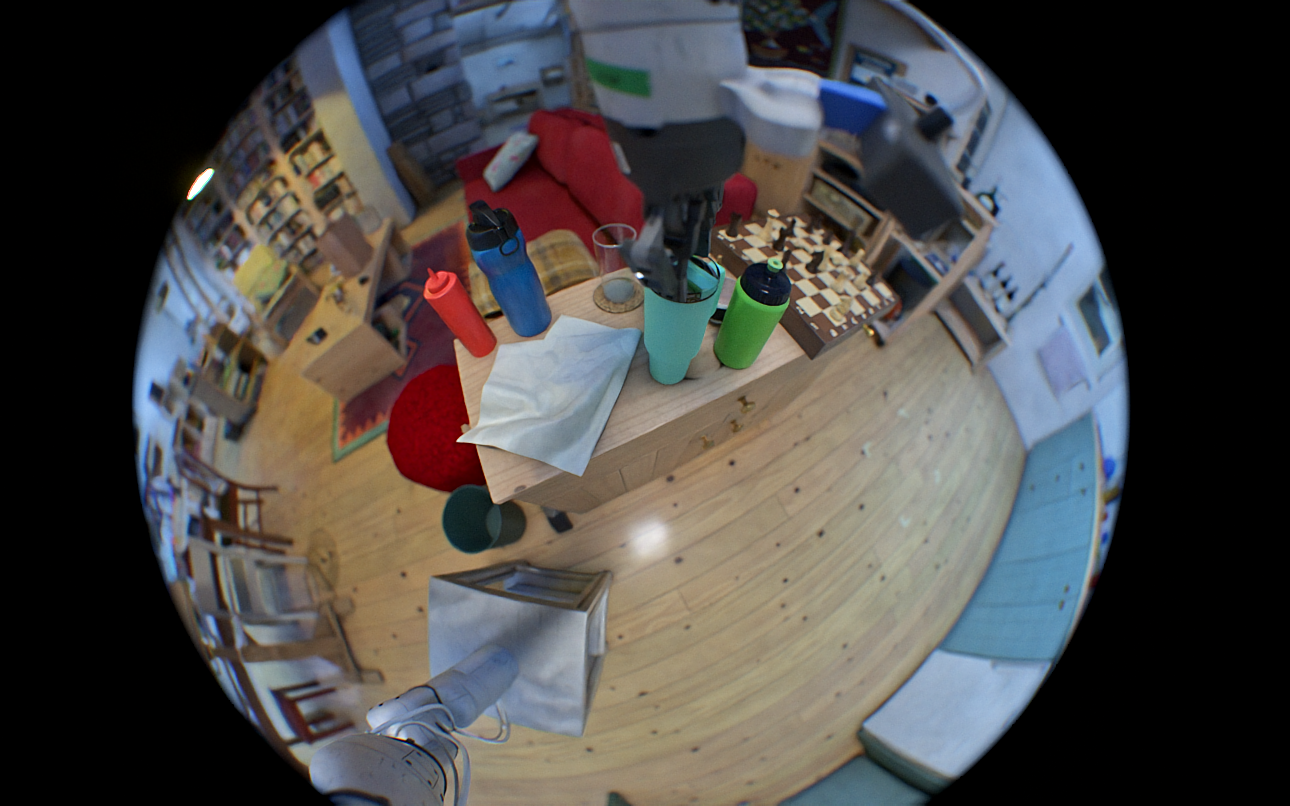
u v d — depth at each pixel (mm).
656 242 155
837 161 1079
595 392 384
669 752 598
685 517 1010
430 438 799
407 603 849
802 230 540
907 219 53
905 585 797
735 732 623
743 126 76
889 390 1189
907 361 1262
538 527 1005
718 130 90
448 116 1690
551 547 975
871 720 473
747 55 979
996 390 1164
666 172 115
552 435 361
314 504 998
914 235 56
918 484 981
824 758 451
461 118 1794
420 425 822
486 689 279
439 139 1882
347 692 542
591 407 385
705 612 865
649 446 530
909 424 1108
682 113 80
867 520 948
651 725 668
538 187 1277
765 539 960
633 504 1035
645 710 702
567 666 400
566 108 1202
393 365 1278
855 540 921
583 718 366
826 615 809
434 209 2135
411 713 118
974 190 680
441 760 90
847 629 767
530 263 379
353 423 1190
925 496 952
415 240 1884
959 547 805
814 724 578
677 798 448
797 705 645
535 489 438
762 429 1134
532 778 501
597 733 651
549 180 1304
